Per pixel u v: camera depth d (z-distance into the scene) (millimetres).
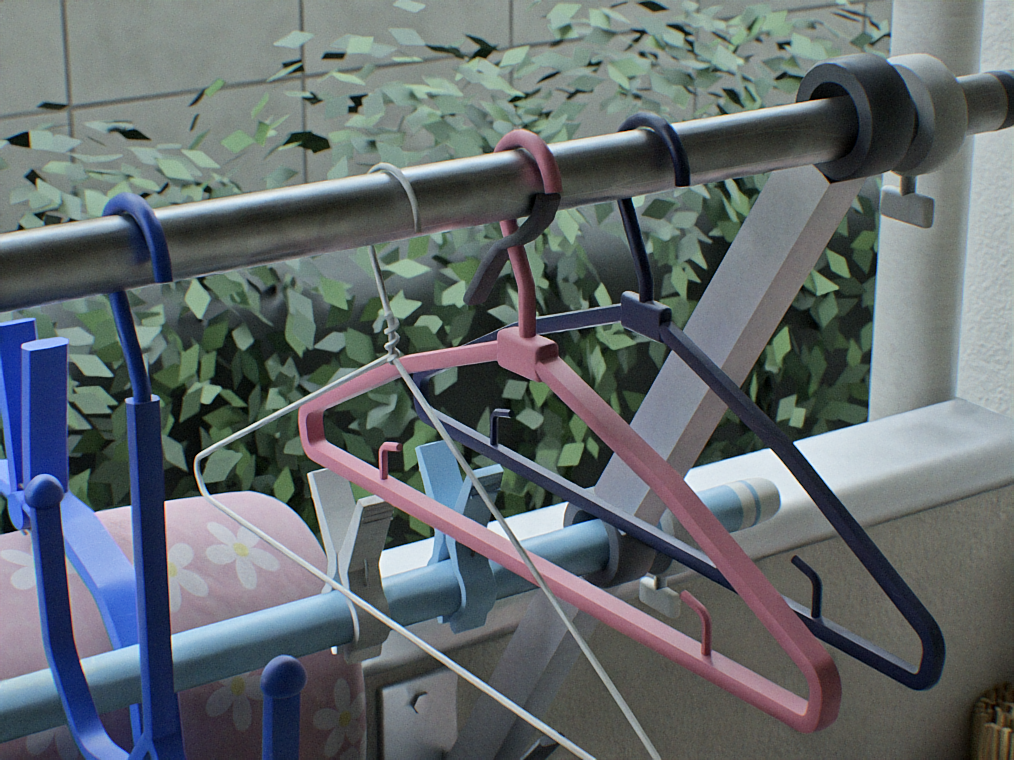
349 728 1510
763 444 3575
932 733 1946
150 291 3071
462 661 1629
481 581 1303
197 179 3617
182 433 3001
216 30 3563
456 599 1302
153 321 2893
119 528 1489
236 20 3577
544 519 1737
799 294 3480
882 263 2015
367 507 1232
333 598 1266
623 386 3408
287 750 896
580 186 1026
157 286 3092
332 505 1273
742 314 1209
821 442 1889
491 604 1311
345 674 1502
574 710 1704
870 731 1900
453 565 1302
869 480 1817
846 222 3405
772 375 3575
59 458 1438
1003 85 1167
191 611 1452
